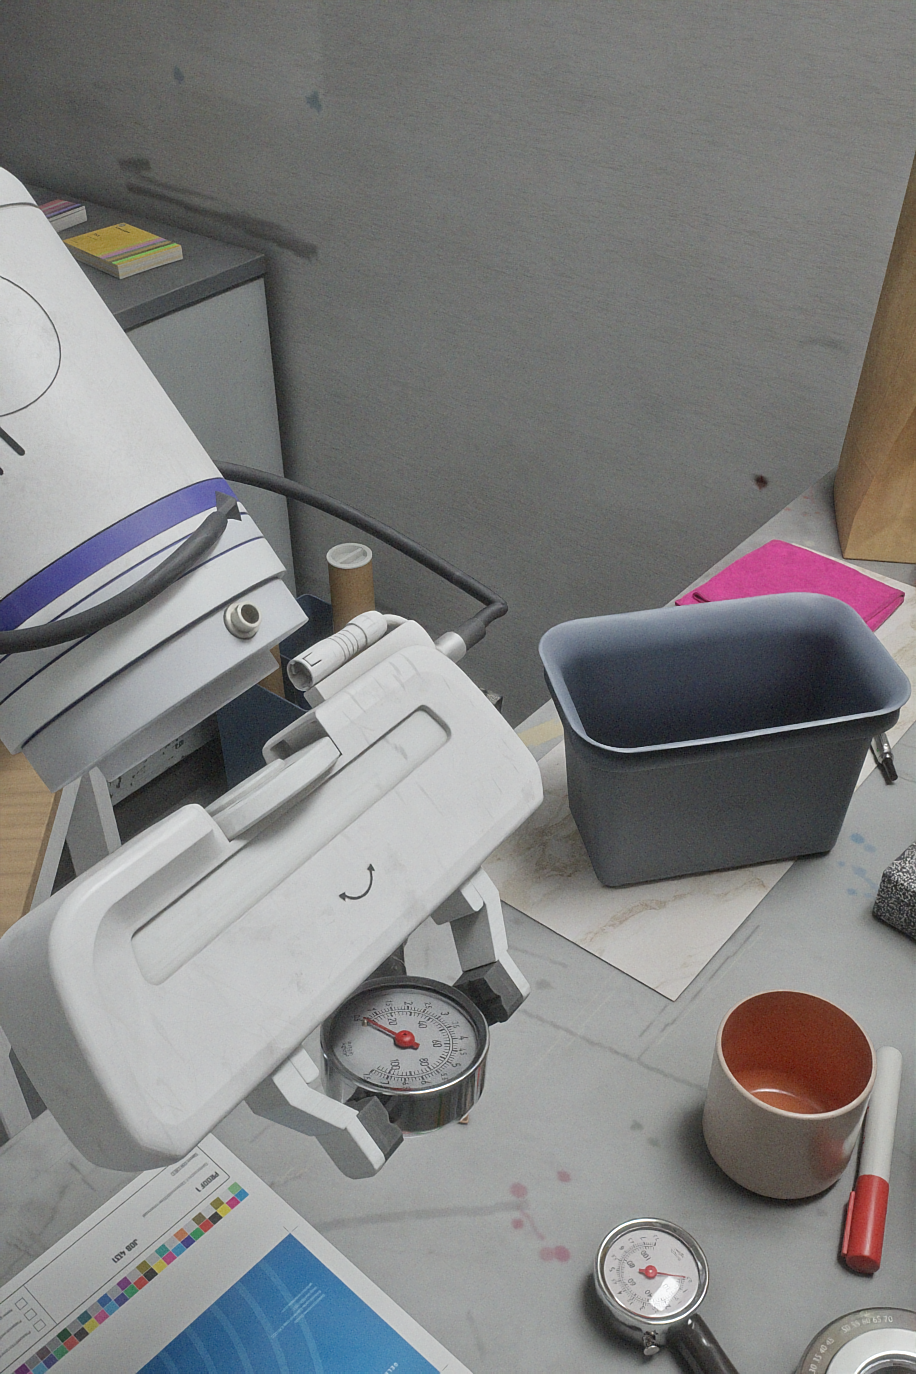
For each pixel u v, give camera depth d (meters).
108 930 0.340
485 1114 0.725
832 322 1.373
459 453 1.833
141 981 0.346
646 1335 0.612
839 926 0.828
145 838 0.353
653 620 0.857
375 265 1.761
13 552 0.352
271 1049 0.362
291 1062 0.373
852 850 0.881
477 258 1.642
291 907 0.383
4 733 0.377
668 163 1.406
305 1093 0.372
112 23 1.862
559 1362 0.616
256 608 0.370
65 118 2.037
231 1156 0.705
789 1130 0.635
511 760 0.460
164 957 0.355
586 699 0.870
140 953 0.351
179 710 0.375
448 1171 0.697
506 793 0.453
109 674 0.355
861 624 0.842
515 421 1.735
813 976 0.797
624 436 1.629
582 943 0.819
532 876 0.865
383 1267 0.655
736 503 1.568
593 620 0.852
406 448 1.899
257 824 0.386
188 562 0.356
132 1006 0.341
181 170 1.921
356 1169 0.386
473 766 0.448
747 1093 0.639
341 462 2.009
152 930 0.356
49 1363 0.617
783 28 1.254
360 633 0.456
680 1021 0.772
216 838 0.372
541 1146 0.708
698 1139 0.710
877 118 1.239
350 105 1.653
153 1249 0.663
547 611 1.873
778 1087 0.732
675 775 0.793
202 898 0.369
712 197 1.392
